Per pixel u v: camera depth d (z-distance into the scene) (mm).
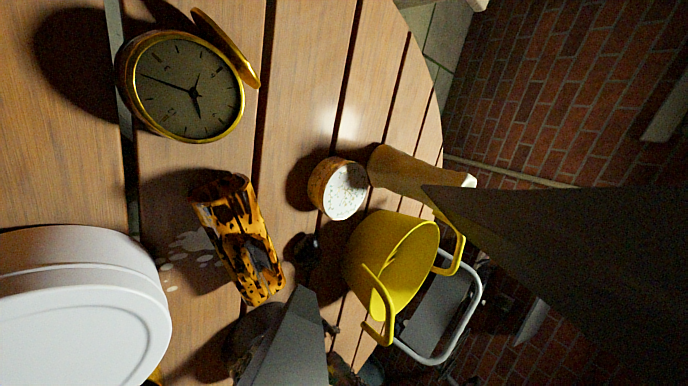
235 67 157
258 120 203
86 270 114
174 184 170
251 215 173
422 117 342
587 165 1263
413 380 2121
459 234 325
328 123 238
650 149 1130
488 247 59
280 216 240
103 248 134
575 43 1272
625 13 1163
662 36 1098
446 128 1766
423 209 451
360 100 255
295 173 234
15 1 110
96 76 130
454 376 1851
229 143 184
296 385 74
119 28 615
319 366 84
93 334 116
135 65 117
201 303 217
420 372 2064
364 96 257
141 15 132
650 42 1119
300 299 97
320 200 234
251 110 186
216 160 182
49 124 126
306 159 237
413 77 298
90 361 120
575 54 1274
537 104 1387
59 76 123
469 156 1665
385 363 2340
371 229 310
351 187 249
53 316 105
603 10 1207
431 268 389
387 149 286
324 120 234
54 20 117
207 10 149
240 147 191
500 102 1513
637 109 1148
